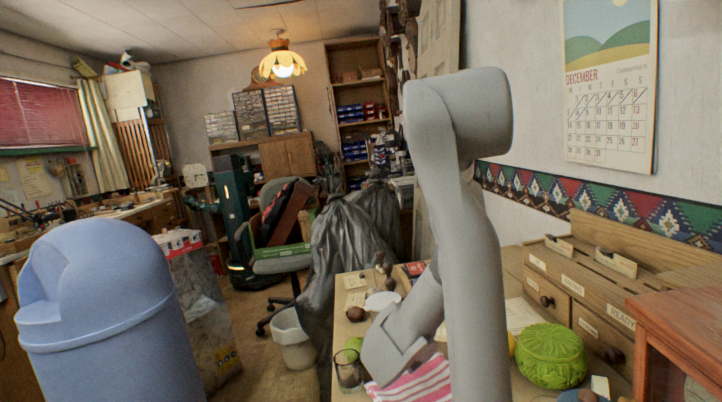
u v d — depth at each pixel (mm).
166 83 3670
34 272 1100
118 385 1022
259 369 1909
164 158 3498
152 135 3450
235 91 3740
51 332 945
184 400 1192
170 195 2899
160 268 1173
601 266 685
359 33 3681
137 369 1056
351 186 3701
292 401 1633
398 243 1815
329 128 3885
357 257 1344
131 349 1044
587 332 628
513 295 880
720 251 516
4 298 1423
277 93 3516
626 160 666
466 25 1373
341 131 3861
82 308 961
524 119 1054
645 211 652
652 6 561
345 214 1437
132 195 2938
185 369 1220
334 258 1373
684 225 572
